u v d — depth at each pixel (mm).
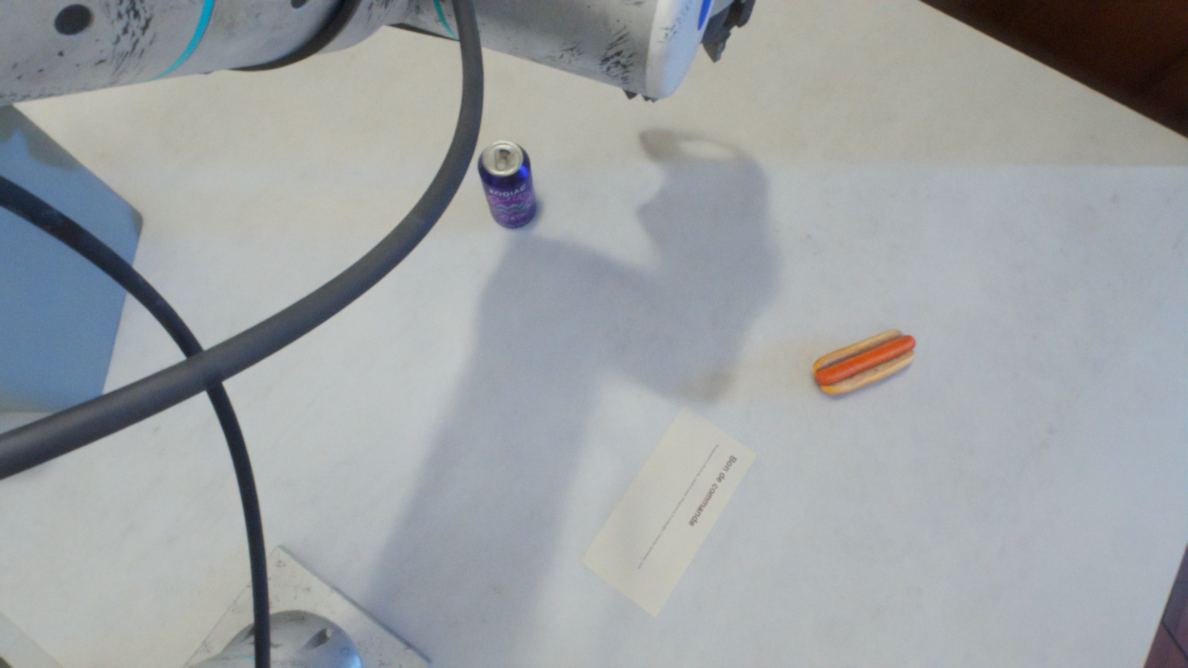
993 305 764
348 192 794
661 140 824
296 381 723
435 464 698
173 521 676
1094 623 661
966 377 737
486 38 303
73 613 648
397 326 744
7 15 120
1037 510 694
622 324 749
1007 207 804
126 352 729
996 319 759
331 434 706
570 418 716
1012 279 775
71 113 821
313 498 686
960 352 746
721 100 843
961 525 689
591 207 794
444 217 786
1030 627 659
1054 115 846
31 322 605
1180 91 1164
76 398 675
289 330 132
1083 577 675
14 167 576
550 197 797
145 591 655
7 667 1258
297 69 847
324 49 233
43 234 615
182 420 708
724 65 860
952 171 818
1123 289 773
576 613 656
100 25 139
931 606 664
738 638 652
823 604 663
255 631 314
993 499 697
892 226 793
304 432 706
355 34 234
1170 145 836
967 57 871
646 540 677
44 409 665
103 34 141
